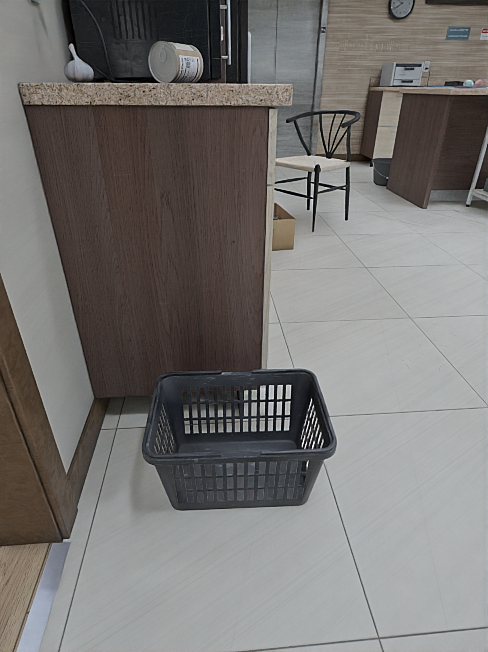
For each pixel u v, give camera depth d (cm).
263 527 96.9
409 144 368.8
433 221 319.2
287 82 526.0
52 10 100.5
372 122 523.0
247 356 118.4
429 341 168.1
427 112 336.7
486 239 281.9
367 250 261.7
